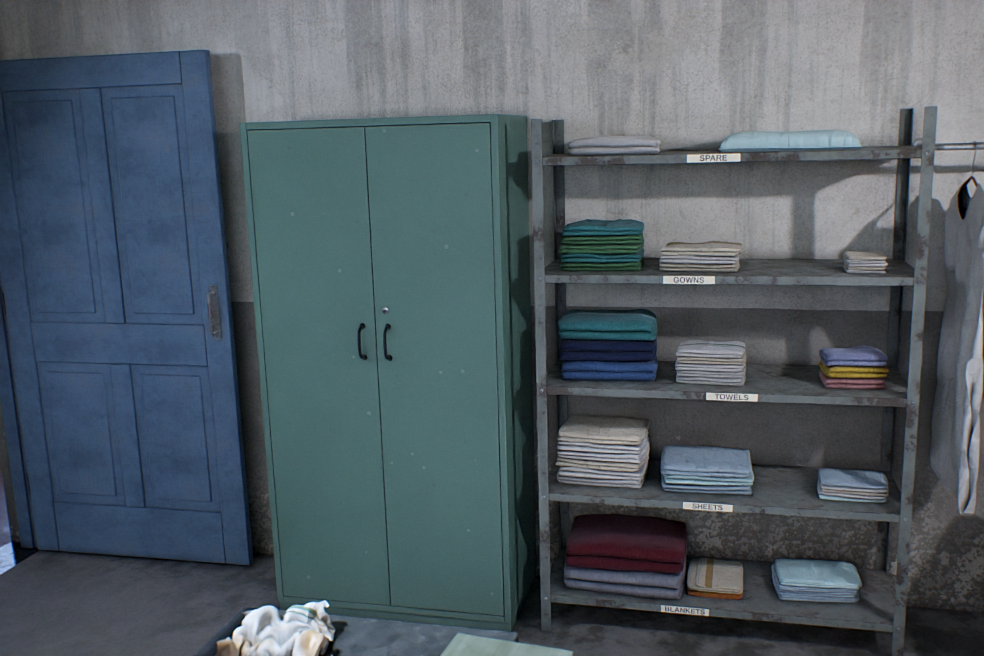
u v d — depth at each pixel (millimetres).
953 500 3427
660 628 3438
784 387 3159
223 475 3952
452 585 3448
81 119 3774
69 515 4162
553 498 3335
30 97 3803
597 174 3489
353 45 3605
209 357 3855
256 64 3710
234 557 4021
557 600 3410
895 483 3329
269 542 4135
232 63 3733
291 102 3708
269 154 3278
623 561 3360
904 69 3183
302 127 3231
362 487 3453
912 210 3265
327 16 3606
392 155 3176
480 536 3383
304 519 3537
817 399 3055
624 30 3366
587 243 3210
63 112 3779
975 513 3418
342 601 3572
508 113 3520
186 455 3975
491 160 3103
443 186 3157
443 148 3131
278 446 3500
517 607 3522
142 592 3832
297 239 3317
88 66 3713
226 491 3965
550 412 3716
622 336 3263
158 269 3828
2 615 3678
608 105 3431
